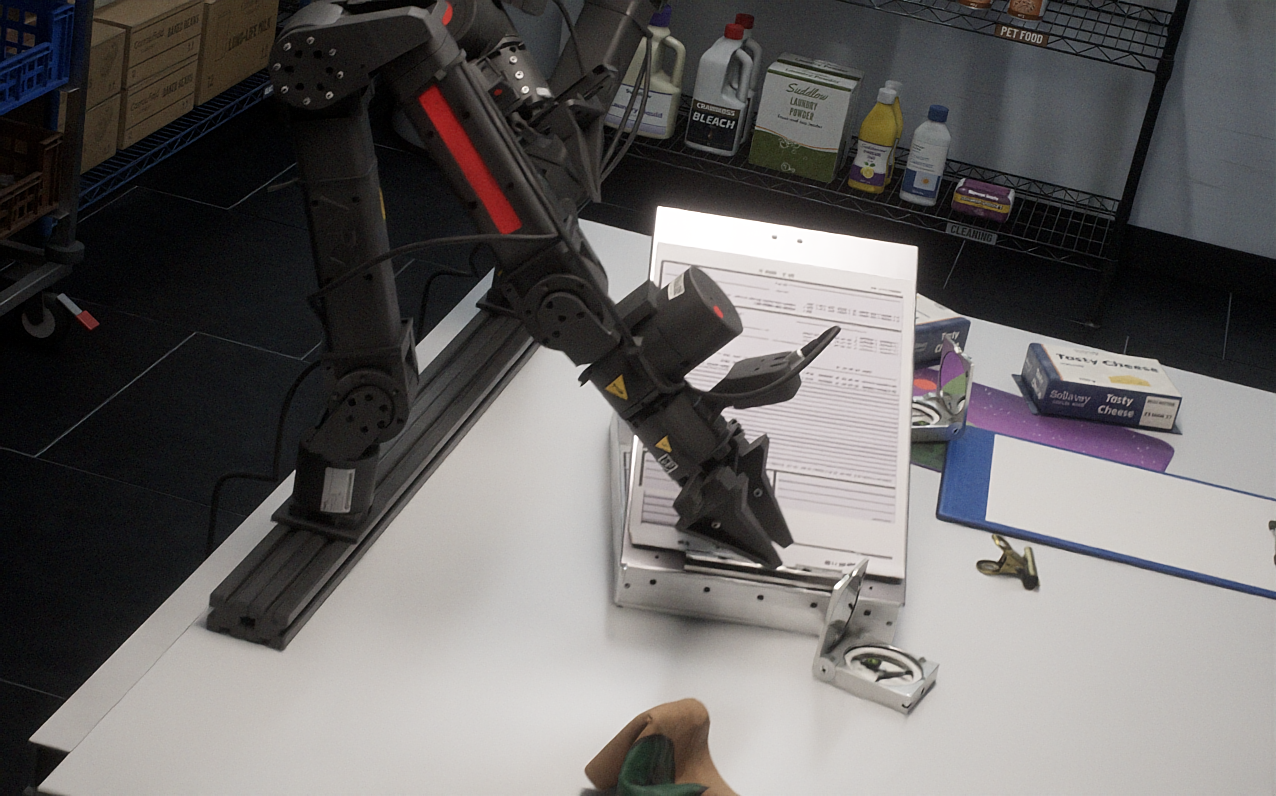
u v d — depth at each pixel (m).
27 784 3.024
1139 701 1.882
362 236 1.746
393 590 1.838
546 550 1.939
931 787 1.715
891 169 5.272
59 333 4.155
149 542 3.625
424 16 1.668
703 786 1.577
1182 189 5.473
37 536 3.586
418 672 1.737
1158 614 2.024
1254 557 2.150
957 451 2.243
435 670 1.743
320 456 1.805
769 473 1.910
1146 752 1.813
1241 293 5.516
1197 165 5.446
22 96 3.889
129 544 3.610
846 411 1.948
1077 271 5.477
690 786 1.577
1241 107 5.375
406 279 4.747
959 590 2.001
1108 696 1.881
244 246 4.758
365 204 1.737
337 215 1.739
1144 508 2.203
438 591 1.849
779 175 5.696
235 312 4.457
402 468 1.960
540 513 1.997
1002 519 2.126
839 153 5.231
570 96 2.032
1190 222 5.496
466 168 1.722
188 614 1.762
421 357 2.251
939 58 5.507
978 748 1.775
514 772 1.641
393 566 1.872
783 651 1.856
